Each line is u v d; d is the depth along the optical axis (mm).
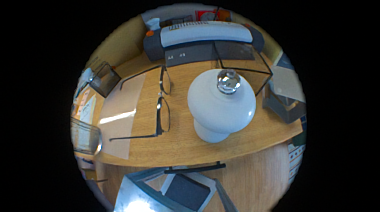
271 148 845
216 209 743
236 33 151
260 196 693
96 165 1053
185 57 197
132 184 216
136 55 250
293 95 80
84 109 233
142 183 247
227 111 55
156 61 223
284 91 91
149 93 190
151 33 154
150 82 200
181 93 179
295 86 79
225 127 57
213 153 141
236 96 54
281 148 813
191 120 161
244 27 144
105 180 908
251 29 137
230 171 859
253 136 139
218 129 59
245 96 55
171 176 782
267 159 819
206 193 617
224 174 859
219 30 153
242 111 54
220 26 148
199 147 146
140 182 246
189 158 143
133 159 153
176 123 162
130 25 151
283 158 768
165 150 151
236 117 54
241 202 722
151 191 232
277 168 753
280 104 137
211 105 57
